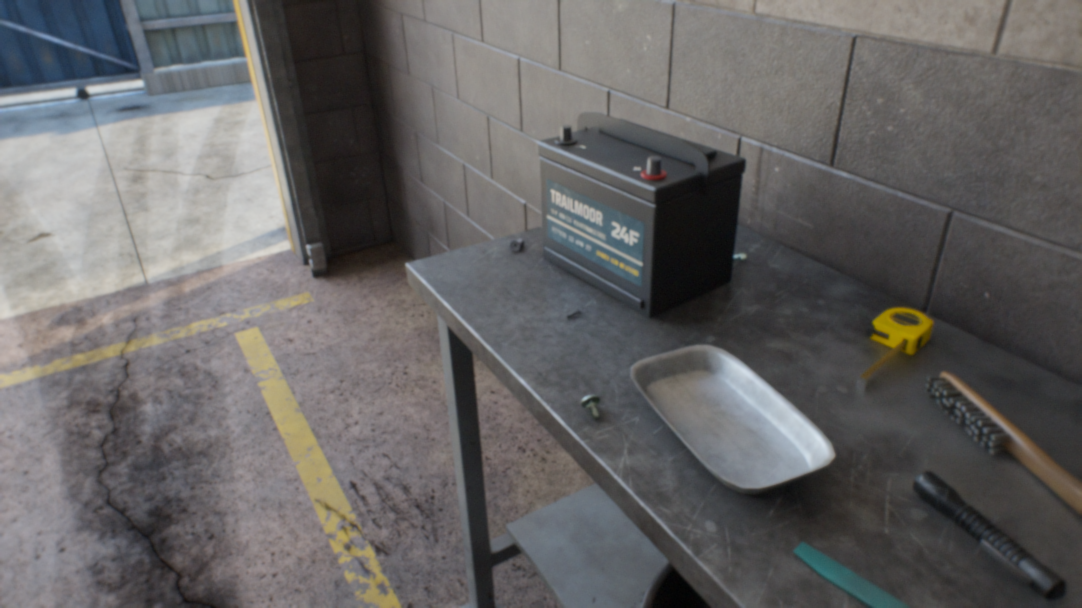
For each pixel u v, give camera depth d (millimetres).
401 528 1920
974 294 1038
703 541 729
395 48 2675
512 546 1622
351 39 2924
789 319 1070
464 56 2209
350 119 3051
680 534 737
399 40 2620
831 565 695
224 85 5914
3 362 2642
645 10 1460
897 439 847
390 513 1965
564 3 1690
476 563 1579
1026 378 938
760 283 1162
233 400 2408
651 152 1100
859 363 974
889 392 920
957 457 821
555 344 1033
